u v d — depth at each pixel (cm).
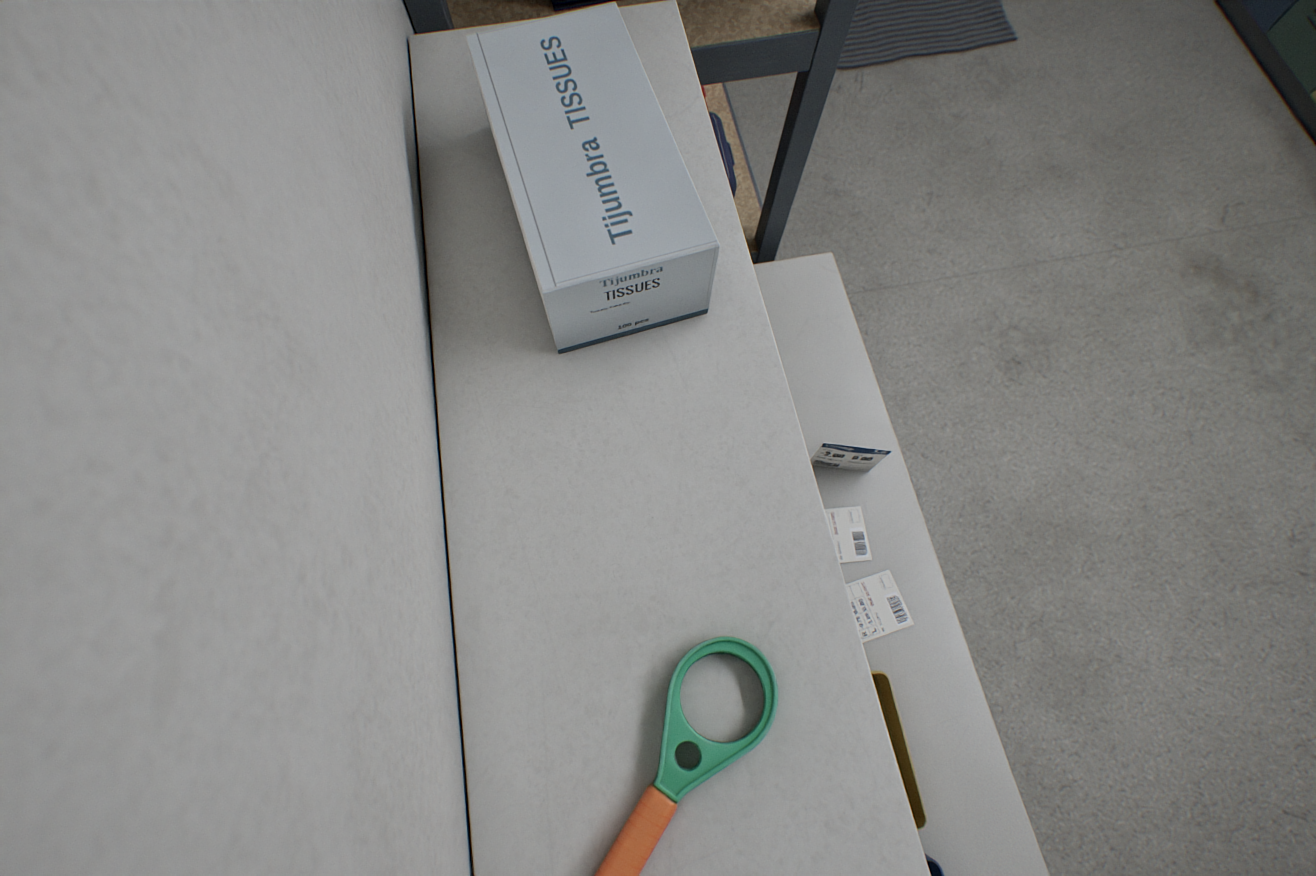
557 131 38.7
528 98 39.6
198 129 19.1
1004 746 154.5
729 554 37.2
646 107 39.3
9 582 11.0
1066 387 187.1
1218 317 194.4
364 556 25.8
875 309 197.0
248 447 18.7
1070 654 161.6
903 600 76.9
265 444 19.7
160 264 16.3
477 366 41.6
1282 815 149.4
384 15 46.0
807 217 209.3
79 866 11.4
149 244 16.0
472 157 47.7
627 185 37.2
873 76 230.6
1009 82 228.5
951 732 72.0
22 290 12.2
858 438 84.3
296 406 22.1
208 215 18.8
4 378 11.5
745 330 42.3
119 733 12.6
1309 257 201.2
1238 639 162.5
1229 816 149.3
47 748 11.2
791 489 38.5
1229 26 235.4
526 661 35.3
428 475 36.9
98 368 13.6
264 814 16.6
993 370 189.3
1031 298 197.7
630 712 34.3
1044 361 190.1
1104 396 186.0
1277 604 165.4
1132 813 149.6
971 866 67.5
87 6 15.5
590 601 36.3
